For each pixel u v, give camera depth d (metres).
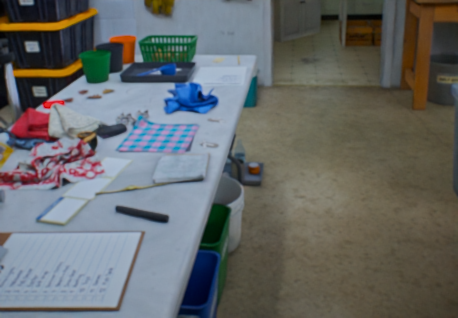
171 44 2.322
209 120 1.659
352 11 7.086
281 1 5.856
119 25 4.423
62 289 0.897
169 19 4.346
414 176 2.757
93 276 0.928
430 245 2.169
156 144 1.490
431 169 2.827
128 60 2.399
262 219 2.407
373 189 2.639
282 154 3.079
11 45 3.770
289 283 1.971
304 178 2.779
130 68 2.246
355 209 2.462
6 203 1.199
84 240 1.037
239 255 2.150
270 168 2.908
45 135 1.487
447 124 3.436
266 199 2.581
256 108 3.870
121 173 1.326
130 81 2.104
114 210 1.152
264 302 1.877
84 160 1.368
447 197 2.537
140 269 0.948
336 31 6.490
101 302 0.862
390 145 3.147
